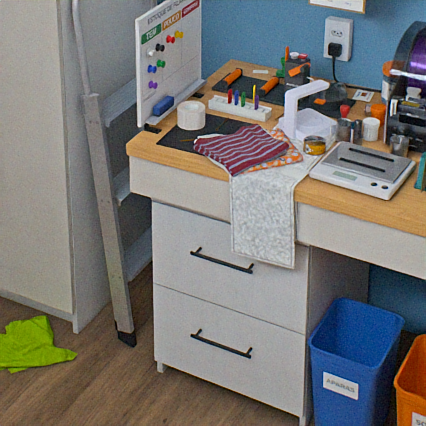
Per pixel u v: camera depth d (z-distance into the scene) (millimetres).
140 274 3609
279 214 2602
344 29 3033
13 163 3178
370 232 2504
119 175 3209
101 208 3125
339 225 2541
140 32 2710
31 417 2996
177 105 2909
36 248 3255
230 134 2781
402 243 2470
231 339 2938
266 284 2807
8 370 3176
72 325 3363
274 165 2646
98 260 3354
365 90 3076
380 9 2992
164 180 2774
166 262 2964
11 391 3093
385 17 2993
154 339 3092
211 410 3008
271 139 2722
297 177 2594
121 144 3348
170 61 2892
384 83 2949
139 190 2832
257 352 2905
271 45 3215
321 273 2826
